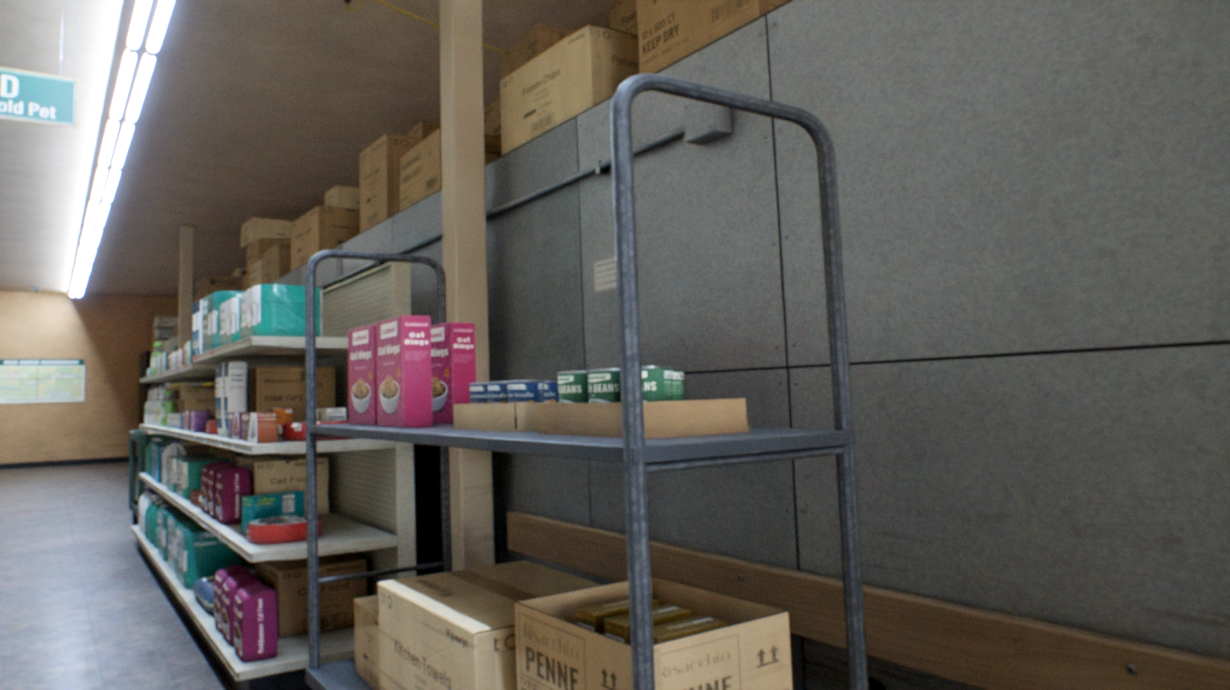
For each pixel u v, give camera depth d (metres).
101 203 7.133
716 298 1.892
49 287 12.342
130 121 4.977
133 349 13.390
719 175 1.893
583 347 2.348
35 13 3.744
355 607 2.116
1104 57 1.203
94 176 6.443
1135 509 1.156
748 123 1.818
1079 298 1.226
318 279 4.627
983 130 1.359
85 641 3.159
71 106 3.556
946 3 1.419
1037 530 1.270
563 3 3.825
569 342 2.411
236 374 3.048
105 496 8.209
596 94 2.422
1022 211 1.302
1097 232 1.207
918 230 1.458
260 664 2.465
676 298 2.010
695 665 1.130
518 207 2.689
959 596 1.375
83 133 5.417
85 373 12.978
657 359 2.066
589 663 1.166
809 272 1.664
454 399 2.004
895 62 1.504
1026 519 1.285
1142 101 1.160
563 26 4.068
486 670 1.388
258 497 2.826
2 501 7.990
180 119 5.213
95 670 2.809
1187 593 1.099
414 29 4.046
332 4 3.756
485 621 1.452
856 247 1.569
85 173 6.351
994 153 1.342
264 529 2.604
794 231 1.700
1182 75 1.119
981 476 1.349
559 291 2.464
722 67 1.892
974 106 1.373
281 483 3.191
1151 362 1.144
